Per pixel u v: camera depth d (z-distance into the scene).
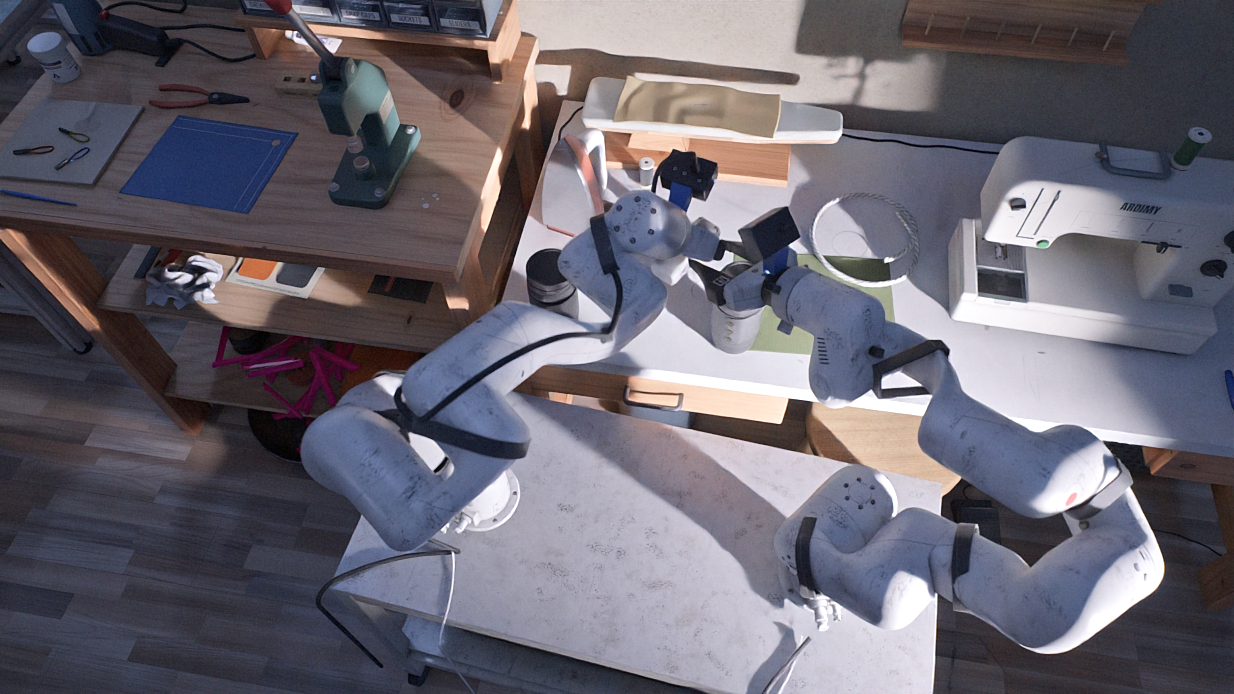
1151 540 0.899
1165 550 1.988
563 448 1.473
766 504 1.409
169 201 1.434
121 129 1.525
